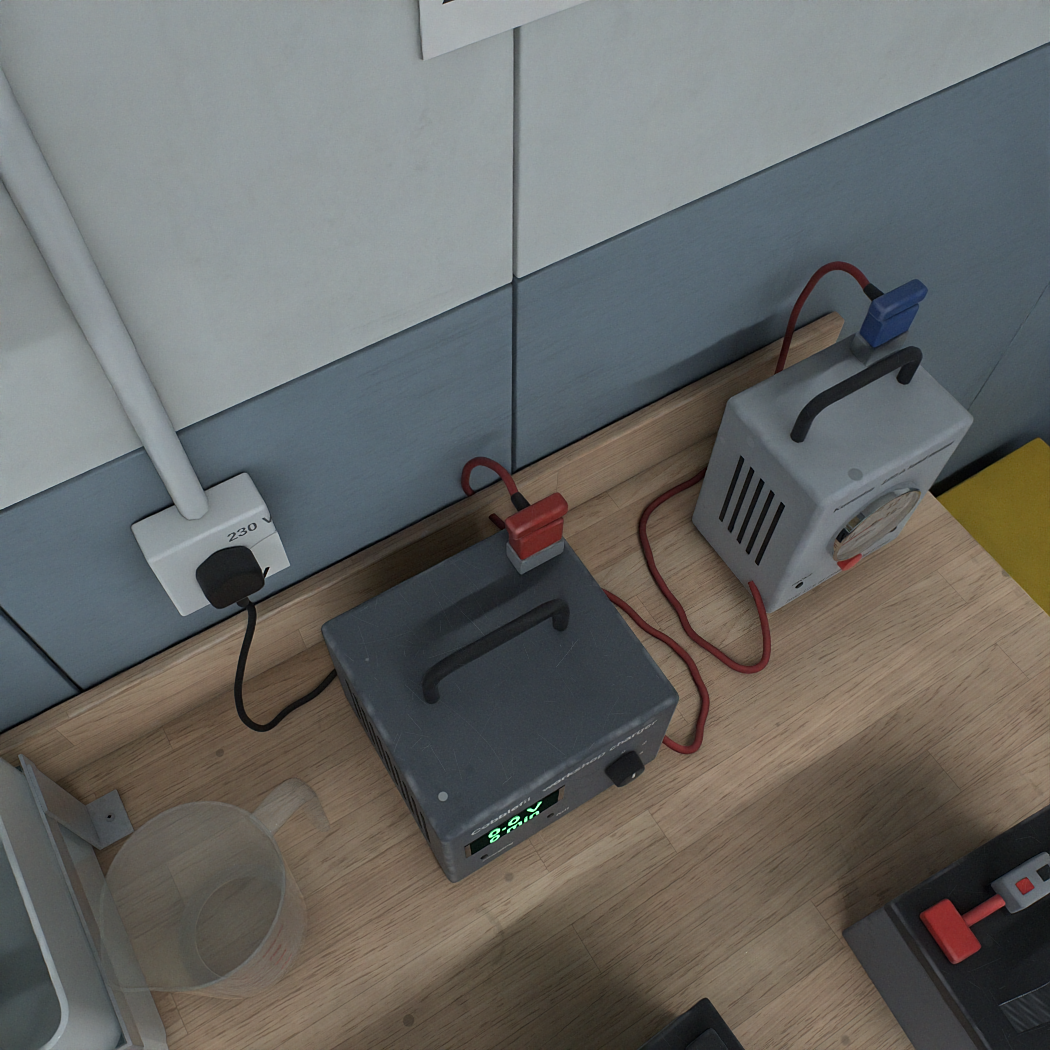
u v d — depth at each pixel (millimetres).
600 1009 769
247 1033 758
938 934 671
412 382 731
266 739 872
